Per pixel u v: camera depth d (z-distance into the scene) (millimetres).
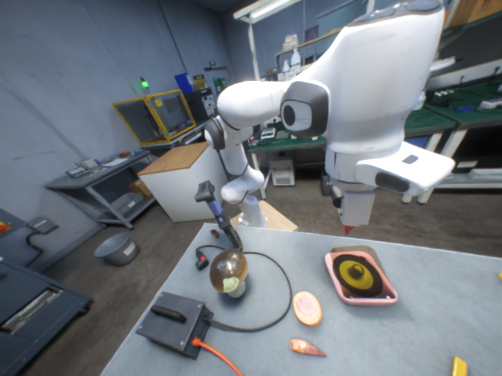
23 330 1229
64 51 2269
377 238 1411
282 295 531
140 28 3141
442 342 411
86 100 2395
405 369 390
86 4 2513
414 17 153
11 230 1131
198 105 3636
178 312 455
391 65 165
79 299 1436
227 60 5979
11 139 1899
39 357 1358
